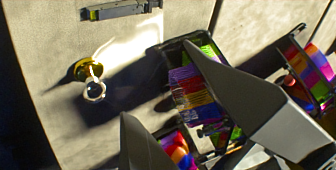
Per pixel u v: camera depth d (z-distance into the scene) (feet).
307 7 1.294
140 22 0.990
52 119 1.210
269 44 1.419
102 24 0.931
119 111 1.362
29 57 0.904
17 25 0.790
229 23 1.174
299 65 1.411
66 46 0.939
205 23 1.119
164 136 1.726
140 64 1.155
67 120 1.258
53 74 1.012
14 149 5.236
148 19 0.993
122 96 1.273
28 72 0.952
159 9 0.976
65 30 0.887
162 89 1.304
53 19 0.834
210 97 0.995
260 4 1.151
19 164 5.289
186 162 1.599
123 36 1.010
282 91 0.317
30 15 0.786
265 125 0.320
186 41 0.519
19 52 0.870
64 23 0.864
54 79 1.033
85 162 1.642
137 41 1.056
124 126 0.562
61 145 1.400
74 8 0.837
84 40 0.952
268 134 0.332
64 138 1.361
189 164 1.596
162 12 0.992
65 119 1.247
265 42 1.390
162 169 0.546
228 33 1.223
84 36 0.939
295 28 1.399
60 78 1.042
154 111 1.484
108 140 1.537
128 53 1.080
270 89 0.330
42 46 0.895
